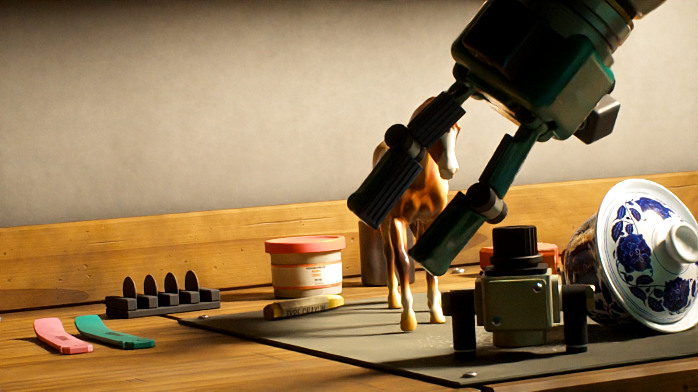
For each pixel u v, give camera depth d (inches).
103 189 61.89
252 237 63.31
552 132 39.23
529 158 68.97
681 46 71.80
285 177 64.73
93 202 61.75
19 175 60.65
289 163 64.78
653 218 44.84
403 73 66.63
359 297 58.36
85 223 60.80
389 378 40.83
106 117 61.88
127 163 62.23
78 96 61.44
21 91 60.61
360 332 48.41
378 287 61.18
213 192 63.58
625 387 39.91
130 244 61.43
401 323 47.73
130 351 48.18
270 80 64.40
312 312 53.43
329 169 65.45
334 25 65.41
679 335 44.24
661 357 41.02
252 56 64.09
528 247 42.09
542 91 38.18
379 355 43.78
